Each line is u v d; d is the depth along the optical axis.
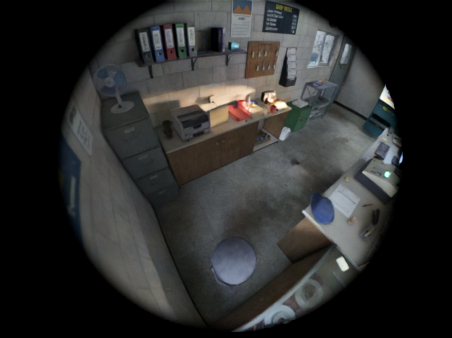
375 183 1.196
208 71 1.823
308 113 3.169
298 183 2.377
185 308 0.950
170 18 1.232
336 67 3.360
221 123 2.043
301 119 3.118
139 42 1.064
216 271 1.045
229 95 2.240
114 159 1.135
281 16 1.779
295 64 2.435
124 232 0.725
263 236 1.807
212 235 1.796
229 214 1.990
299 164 2.666
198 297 1.347
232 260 1.099
